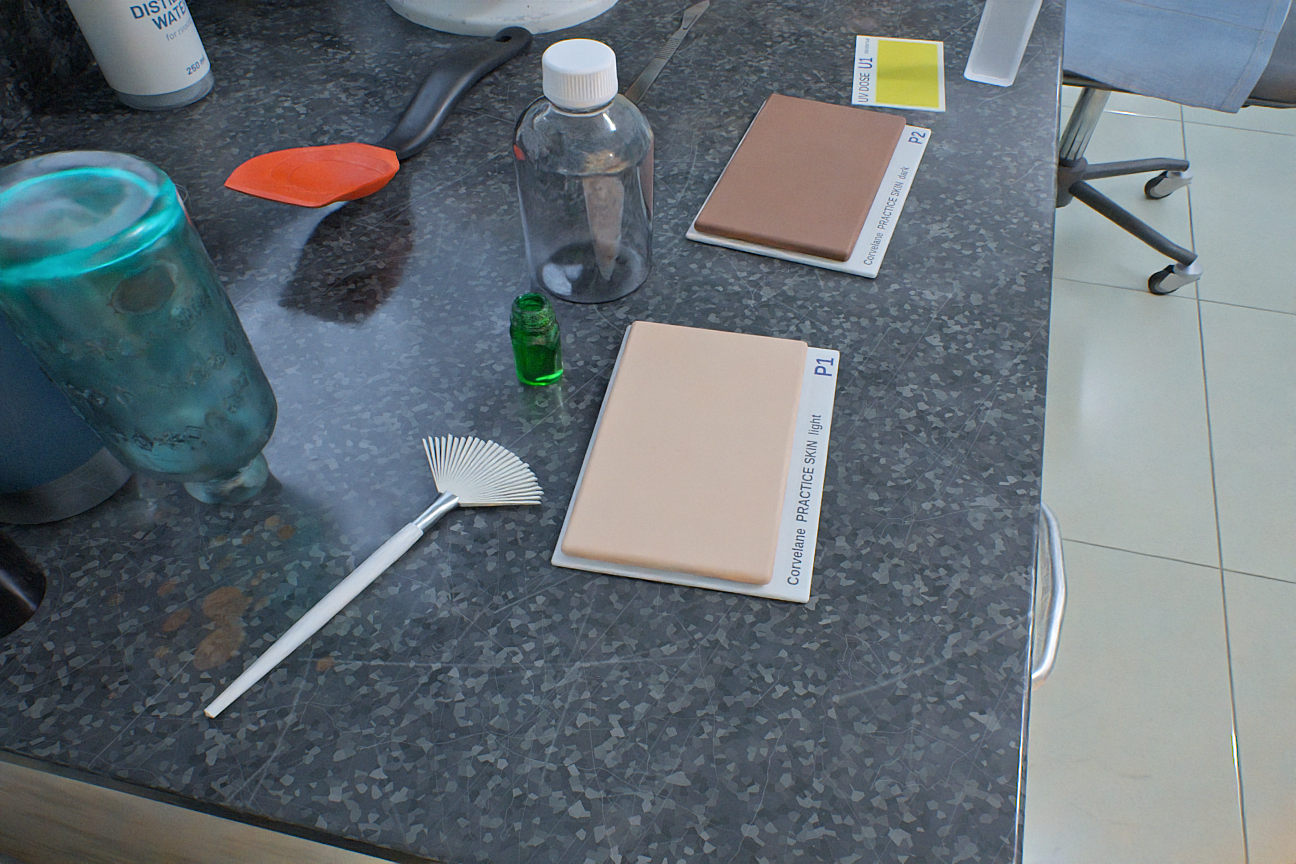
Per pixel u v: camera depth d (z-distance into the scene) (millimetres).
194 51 610
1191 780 1199
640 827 344
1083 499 1466
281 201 494
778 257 536
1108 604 1353
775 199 551
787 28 694
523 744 363
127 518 425
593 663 384
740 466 431
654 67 655
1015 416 466
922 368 486
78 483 411
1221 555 1406
